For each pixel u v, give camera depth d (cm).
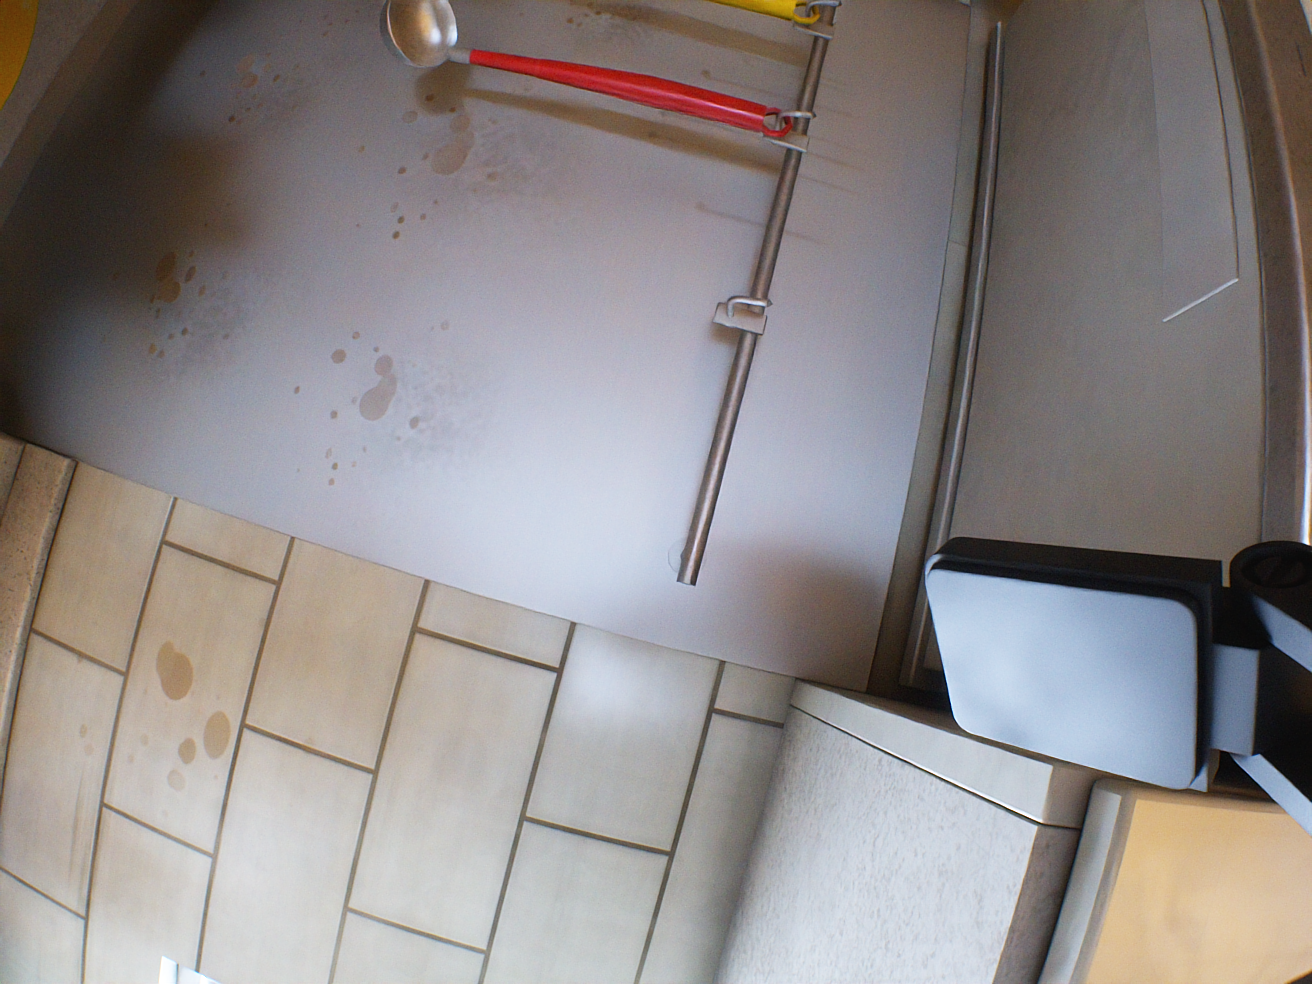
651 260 51.3
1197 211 26.7
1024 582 8.4
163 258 47.8
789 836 37.9
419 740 43.7
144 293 47.1
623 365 49.6
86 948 37.4
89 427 44.8
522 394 48.5
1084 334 35.2
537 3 55.1
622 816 44.0
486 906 42.0
